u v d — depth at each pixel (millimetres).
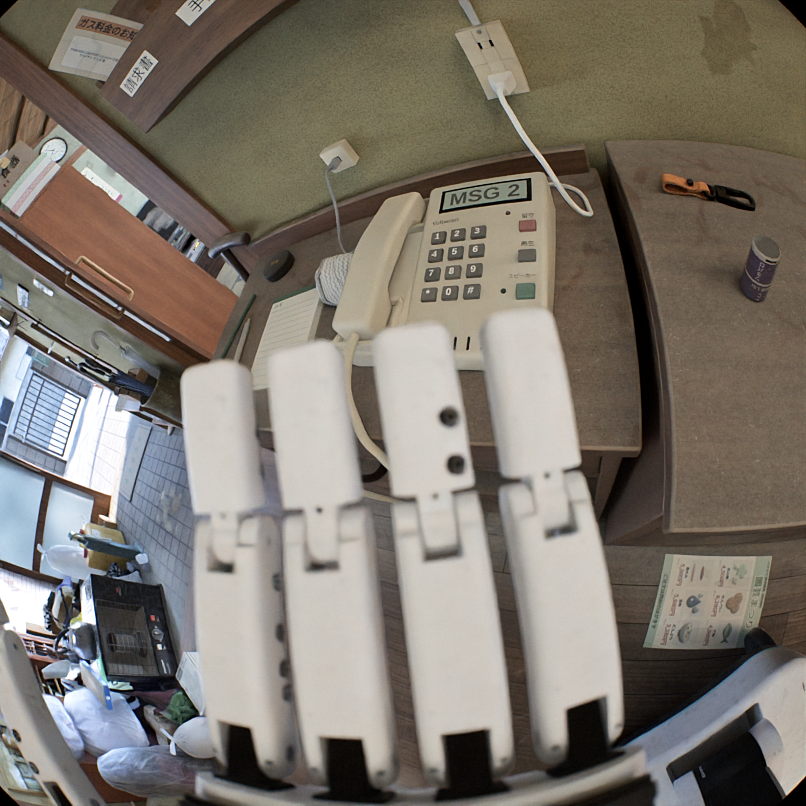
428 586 52
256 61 282
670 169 244
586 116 291
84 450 3467
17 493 1592
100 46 145
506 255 293
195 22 170
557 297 305
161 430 2224
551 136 336
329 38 255
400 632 956
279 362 62
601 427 244
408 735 778
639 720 511
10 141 799
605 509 834
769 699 179
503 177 314
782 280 155
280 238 587
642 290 273
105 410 3372
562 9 168
